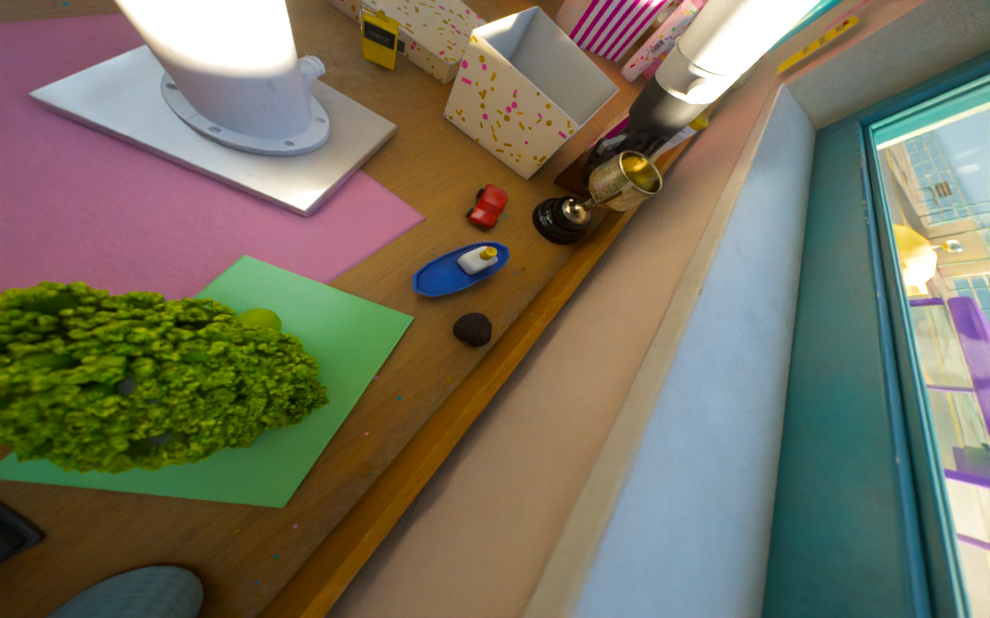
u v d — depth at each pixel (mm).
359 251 289
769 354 219
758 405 193
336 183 282
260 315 224
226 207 247
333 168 283
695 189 393
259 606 199
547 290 365
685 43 240
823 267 288
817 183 406
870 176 372
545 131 341
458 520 187
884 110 450
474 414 243
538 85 424
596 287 347
